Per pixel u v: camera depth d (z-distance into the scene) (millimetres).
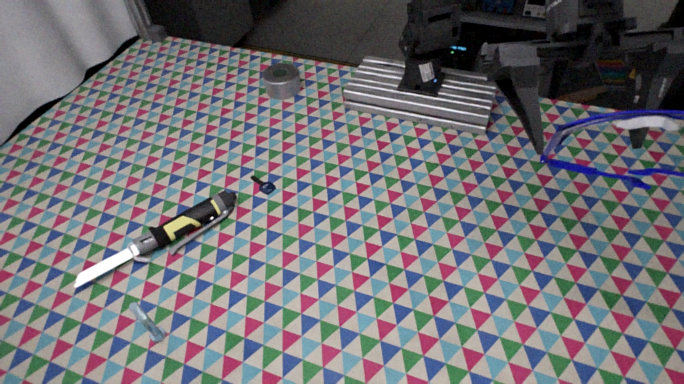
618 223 616
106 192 713
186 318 558
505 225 624
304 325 543
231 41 2473
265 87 850
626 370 487
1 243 657
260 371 509
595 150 711
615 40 380
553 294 551
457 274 577
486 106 737
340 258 604
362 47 2603
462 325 531
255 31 2802
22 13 791
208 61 957
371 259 600
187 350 531
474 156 719
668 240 593
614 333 515
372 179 698
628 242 594
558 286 558
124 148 783
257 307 562
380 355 513
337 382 496
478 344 515
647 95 366
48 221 680
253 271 598
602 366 491
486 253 596
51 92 884
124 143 792
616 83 2222
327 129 785
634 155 699
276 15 2927
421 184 685
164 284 593
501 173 690
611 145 717
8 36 791
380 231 630
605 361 495
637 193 649
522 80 366
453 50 2113
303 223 648
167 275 602
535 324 527
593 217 625
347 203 668
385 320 541
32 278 612
